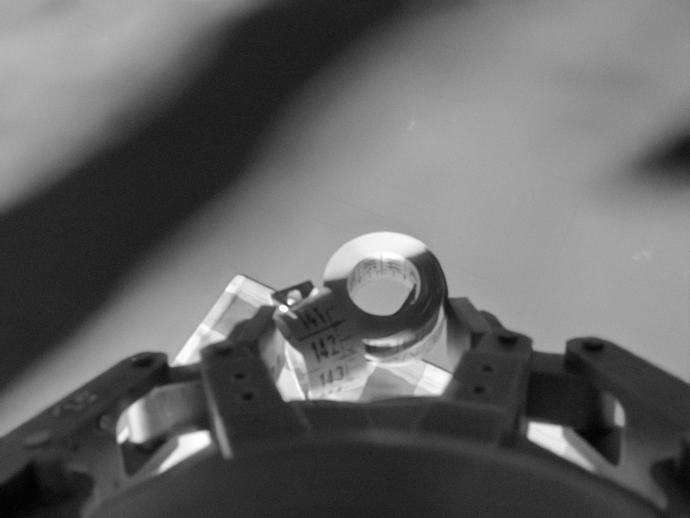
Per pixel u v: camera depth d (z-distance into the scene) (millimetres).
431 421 70
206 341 302
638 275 288
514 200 328
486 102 381
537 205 323
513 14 436
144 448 114
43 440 83
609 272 291
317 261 323
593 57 392
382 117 388
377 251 181
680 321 270
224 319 308
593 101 367
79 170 402
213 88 436
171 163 392
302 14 481
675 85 364
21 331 325
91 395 100
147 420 114
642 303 278
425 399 96
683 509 70
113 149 411
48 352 313
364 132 381
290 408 76
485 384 86
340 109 399
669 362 259
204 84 441
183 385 115
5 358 315
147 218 364
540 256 303
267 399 84
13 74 494
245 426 71
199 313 314
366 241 184
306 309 145
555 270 297
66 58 496
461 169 348
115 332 315
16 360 313
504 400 80
